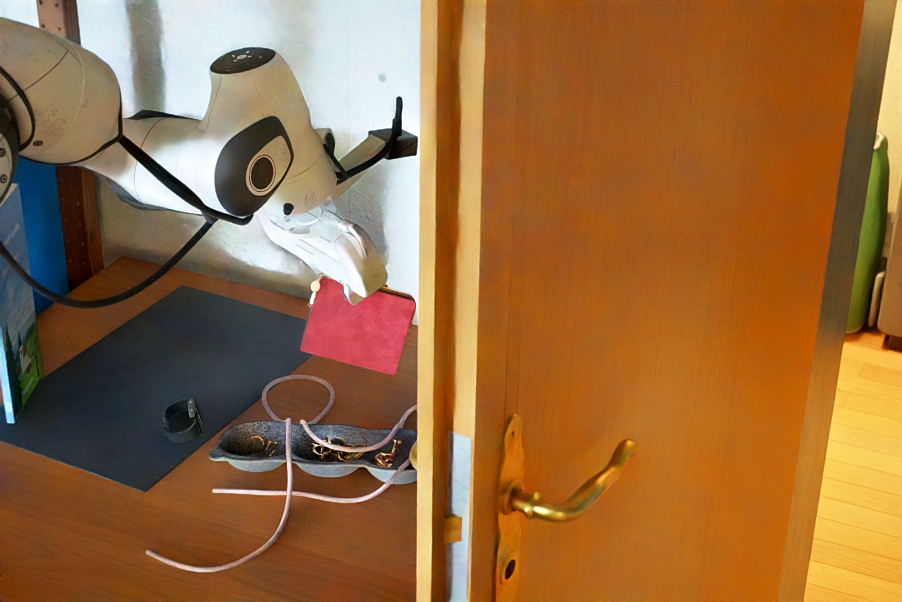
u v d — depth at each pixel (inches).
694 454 65.01
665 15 50.16
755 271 65.39
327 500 70.64
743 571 76.65
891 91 142.41
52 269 89.85
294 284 91.20
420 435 46.67
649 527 62.58
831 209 72.68
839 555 114.57
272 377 80.01
